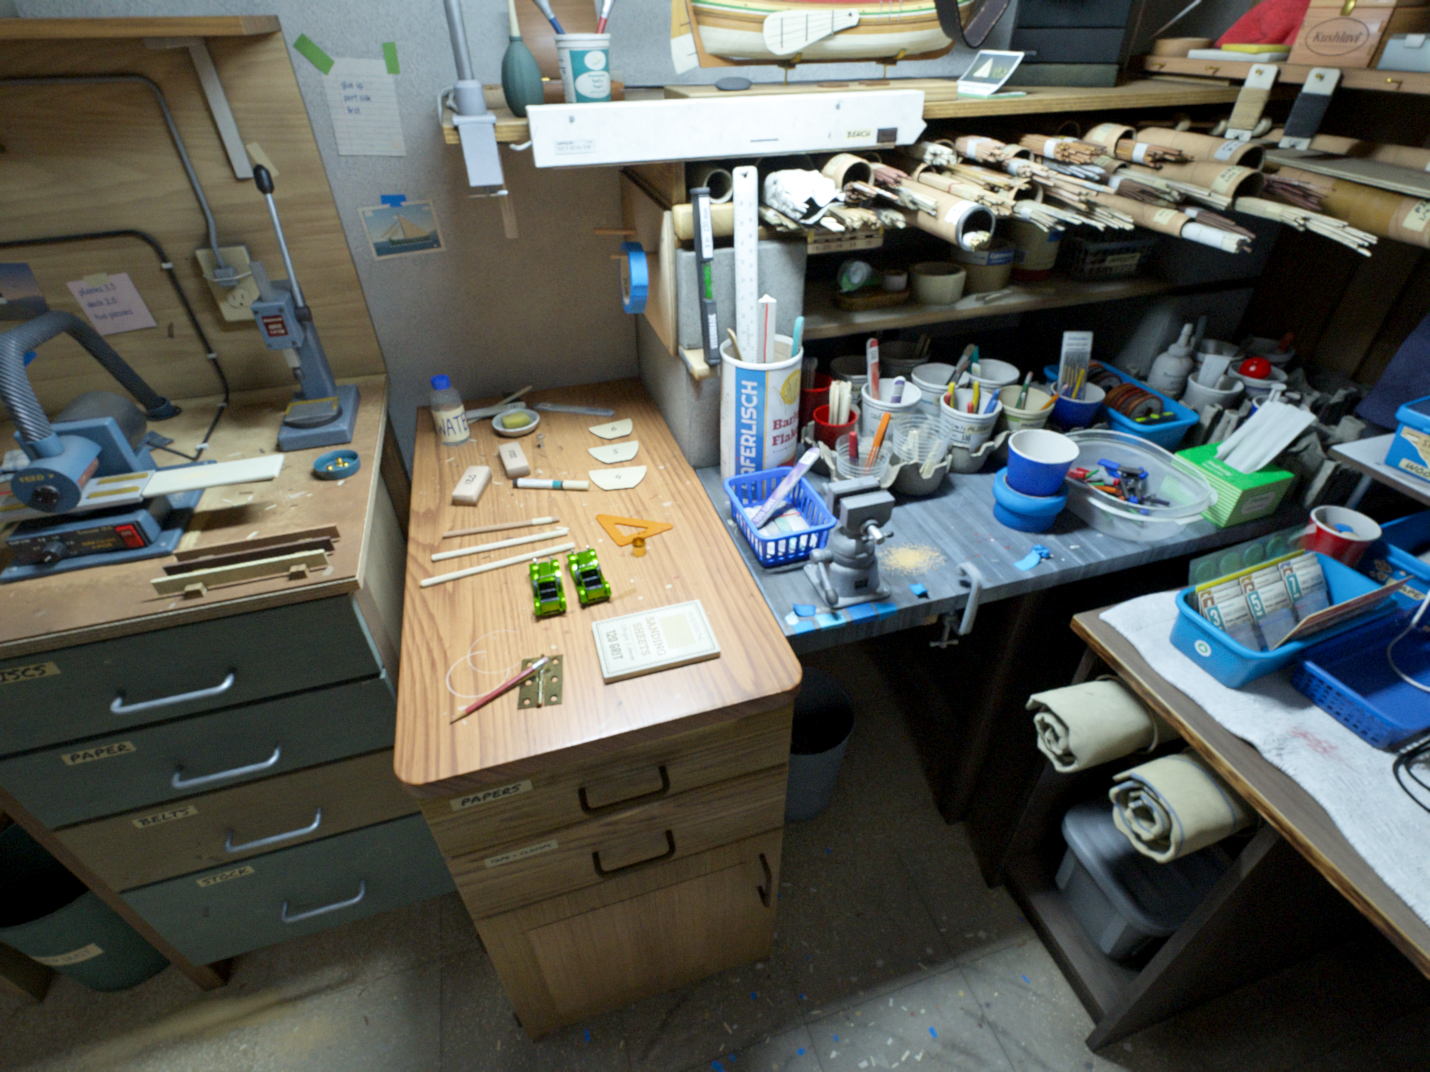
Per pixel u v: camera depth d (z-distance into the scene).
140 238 1.085
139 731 0.889
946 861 1.456
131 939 1.217
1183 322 1.344
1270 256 1.477
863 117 0.944
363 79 1.077
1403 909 0.657
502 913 0.913
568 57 0.878
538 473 1.180
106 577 0.843
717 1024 1.226
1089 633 0.955
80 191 1.032
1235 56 1.123
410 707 0.786
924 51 1.013
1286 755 0.784
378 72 1.078
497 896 0.883
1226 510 1.037
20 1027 1.231
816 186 0.922
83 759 0.887
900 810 1.549
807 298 1.257
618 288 1.377
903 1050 1.193
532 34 1.062
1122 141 1.074
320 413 1.084
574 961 1.039
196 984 1.251
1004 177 1.009
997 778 1.611
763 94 0.928
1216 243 0.902
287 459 1.062
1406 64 0.923
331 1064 1.184
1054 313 1.597
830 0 0.911
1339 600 0.944
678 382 1.150
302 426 1.072
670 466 1.195
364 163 1.139
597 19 1.123
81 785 0.909
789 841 1.493
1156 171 1.052
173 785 0.915
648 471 1.182
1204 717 0.836
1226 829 0.823
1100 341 1.488
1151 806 0.843
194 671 0.863
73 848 0.965
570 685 0.810
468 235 1.244
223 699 0.899
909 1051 1.192
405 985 1.279
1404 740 0.802
